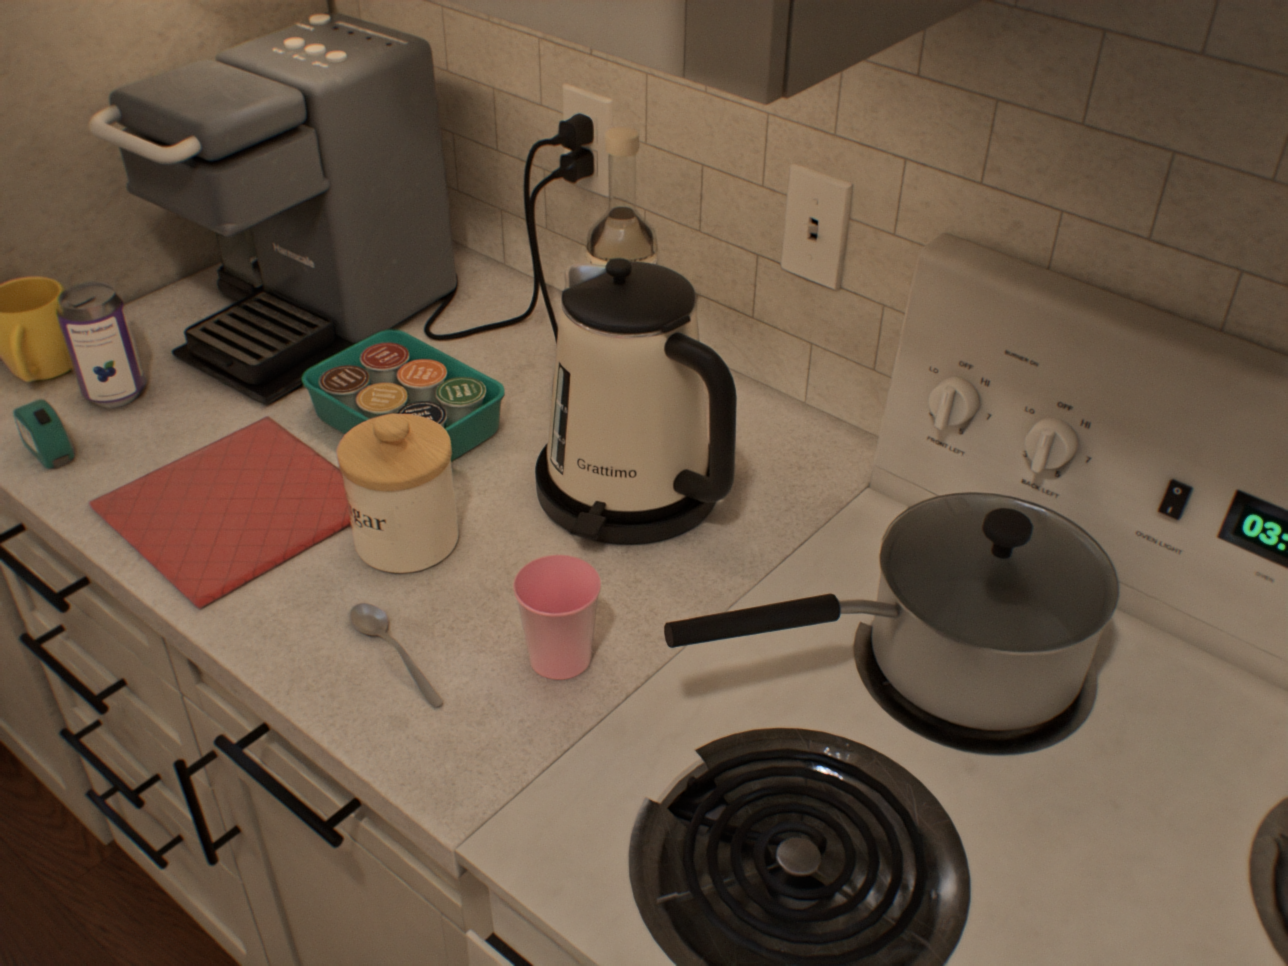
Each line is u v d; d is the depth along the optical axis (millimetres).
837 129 1176
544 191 1484
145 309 1508
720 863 948
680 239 1377
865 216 1203
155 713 1425
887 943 867
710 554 1183
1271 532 1007
